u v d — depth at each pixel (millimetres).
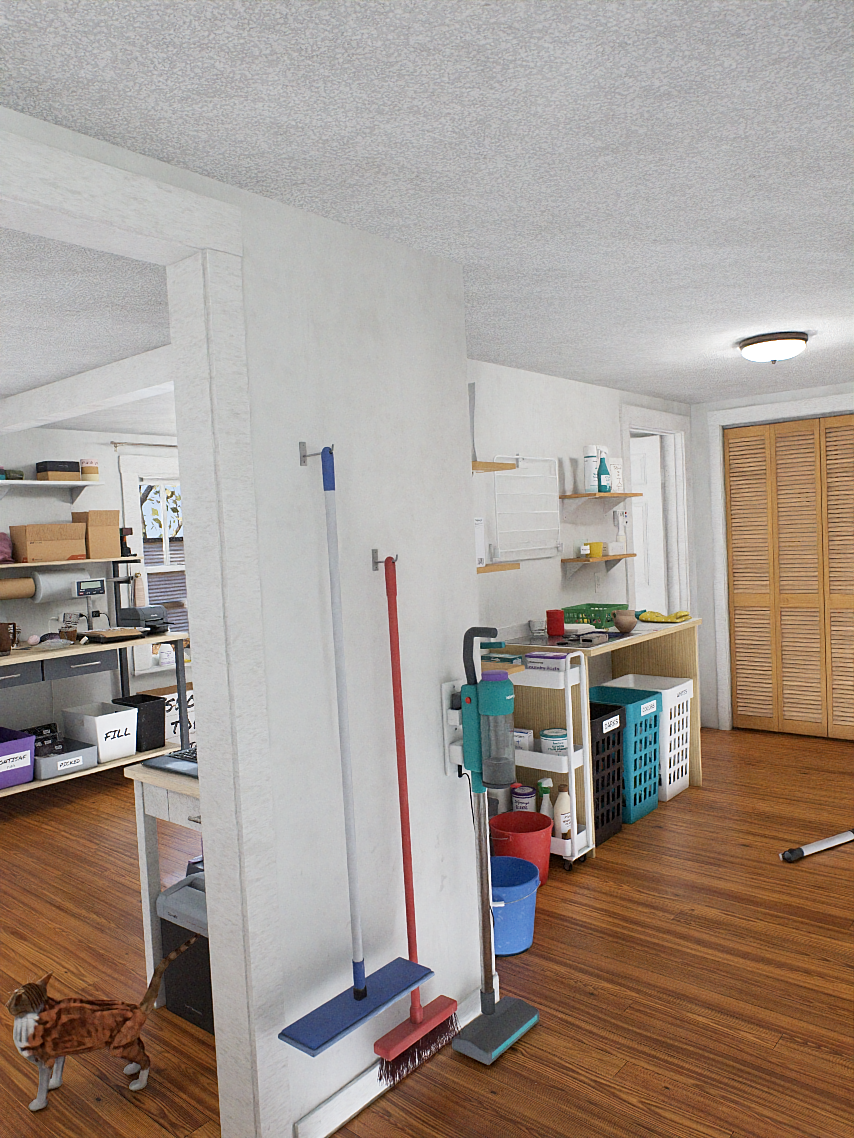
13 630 4466
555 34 1298
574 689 3549
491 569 2554
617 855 3563
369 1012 1889
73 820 4377
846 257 2512
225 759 1795
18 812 4558
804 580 5540
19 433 5088
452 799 2355
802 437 5173
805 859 3426
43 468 5048
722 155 1762
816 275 2687
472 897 2423
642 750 3966
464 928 2393
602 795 3897
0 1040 2433
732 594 5512
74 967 2837
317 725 1969
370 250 2116
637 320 3170
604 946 2802
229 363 1763
